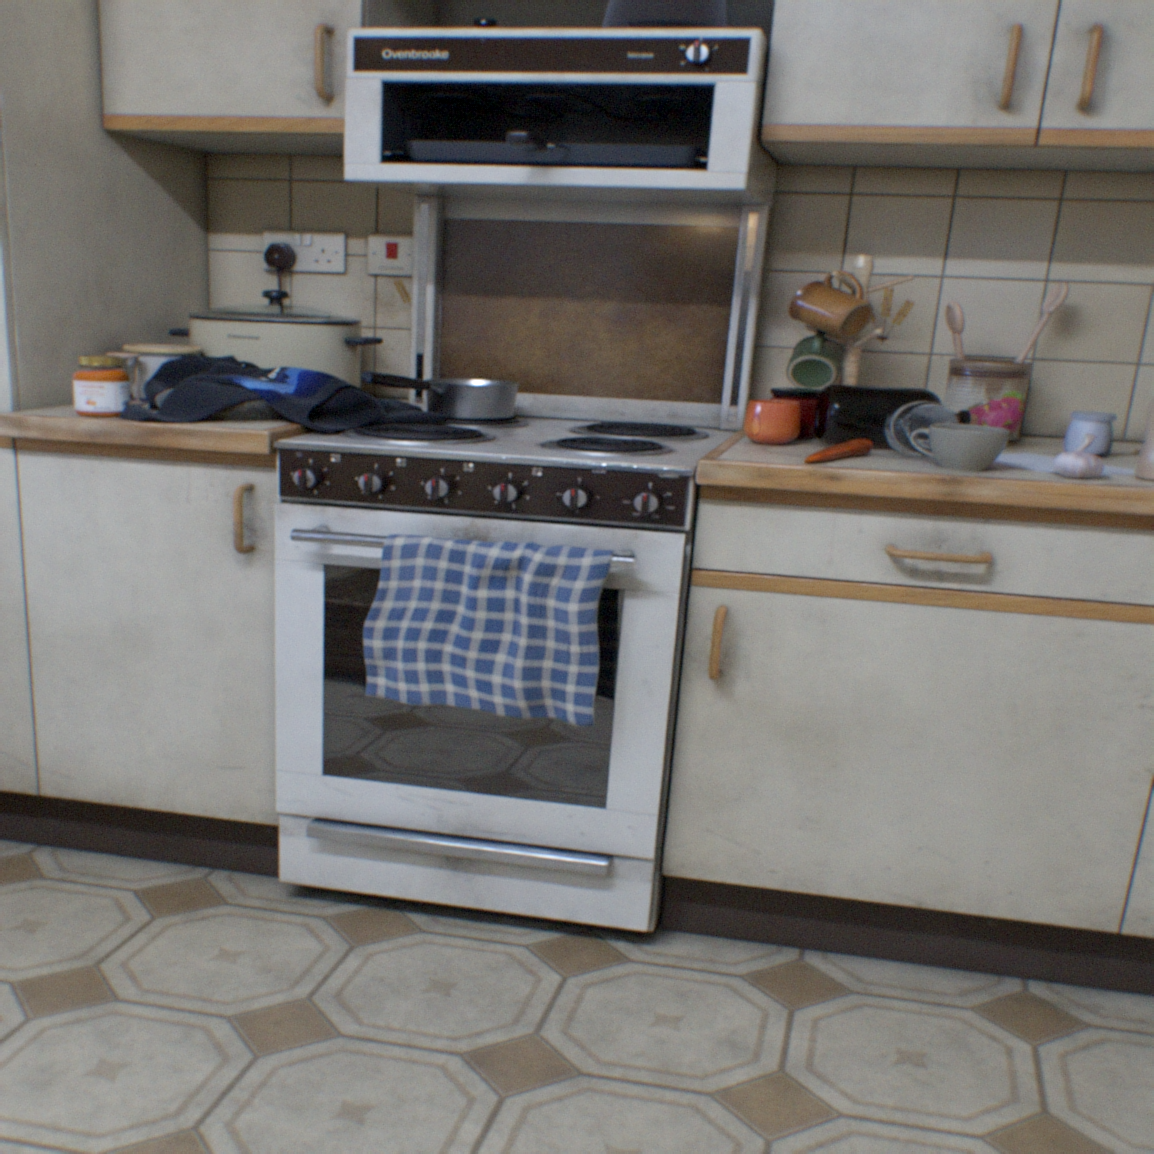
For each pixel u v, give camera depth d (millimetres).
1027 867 1807
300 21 1934
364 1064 1648
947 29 1757
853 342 2048
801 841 1867
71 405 2057
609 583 1774
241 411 1913
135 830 2183
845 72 1799
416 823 1950
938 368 2185
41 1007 1746
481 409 2095
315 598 1876
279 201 2340
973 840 1812
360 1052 1673
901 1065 1692
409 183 1932
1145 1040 1774
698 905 2000
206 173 2355
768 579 1763
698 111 2045
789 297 2202
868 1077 1663
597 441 1904
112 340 2150
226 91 1988
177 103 2010
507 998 1814
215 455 1882
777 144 1869
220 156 2339
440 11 2194
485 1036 1720
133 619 1994
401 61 1853
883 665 1766
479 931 1999
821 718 1807
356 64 1867
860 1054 1713
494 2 2172
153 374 2077
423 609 1767
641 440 1935
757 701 1819
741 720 1832
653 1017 1781
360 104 1884
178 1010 1752
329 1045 1686
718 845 1897
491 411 2103
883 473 1652
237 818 2060
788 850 1875
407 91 1957
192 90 1999
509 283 2233
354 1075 1624
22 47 1843
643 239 2165
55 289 1989
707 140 2099
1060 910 1815
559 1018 1769
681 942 1990
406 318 2354
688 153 1842
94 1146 1473
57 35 1912
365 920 2019
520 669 1750
